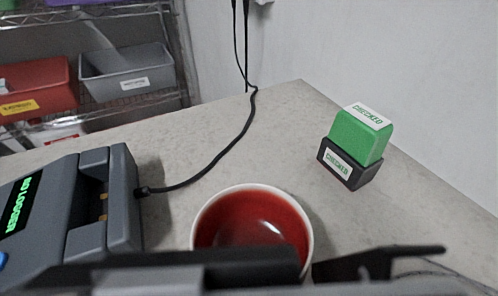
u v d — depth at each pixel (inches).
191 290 1.98
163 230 8.13
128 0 32.04
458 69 8.33
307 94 14.87
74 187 7.35
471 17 7.59
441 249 2.66
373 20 10.44
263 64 20.38
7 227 6.69
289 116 13.12
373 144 7.84
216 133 11.92
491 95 7.79
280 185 9.66
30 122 39.12
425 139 10.17
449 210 8.99
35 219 6.63
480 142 8.49
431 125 9.76
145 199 9.01
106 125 54.58
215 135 11.81
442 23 8.30
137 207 7.88
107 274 2.20
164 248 7.68
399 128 11.08
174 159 10.56
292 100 14.32
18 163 10.16
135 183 8.55
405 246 2.70
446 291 2.09
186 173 9.99
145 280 2.06
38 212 6.78
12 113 33.54
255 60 21.42
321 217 8.65
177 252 2.43
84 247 5.95
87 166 7.93
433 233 8.29
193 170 10.12
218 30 26.83
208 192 9.32
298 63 16.11
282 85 15.62
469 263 7.58
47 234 6.17
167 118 12.72
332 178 9.99
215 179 9.80
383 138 7.93
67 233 6.29
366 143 7.99
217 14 25.54
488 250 7.91
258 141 11.56
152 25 46.30
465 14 7.69
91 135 11.58
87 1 30.13
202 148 11.11
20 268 5.72
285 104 13.98
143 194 7.96
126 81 38.20
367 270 3.05
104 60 43.92
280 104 13.97
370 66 11.33
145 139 11.47
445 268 7.29
